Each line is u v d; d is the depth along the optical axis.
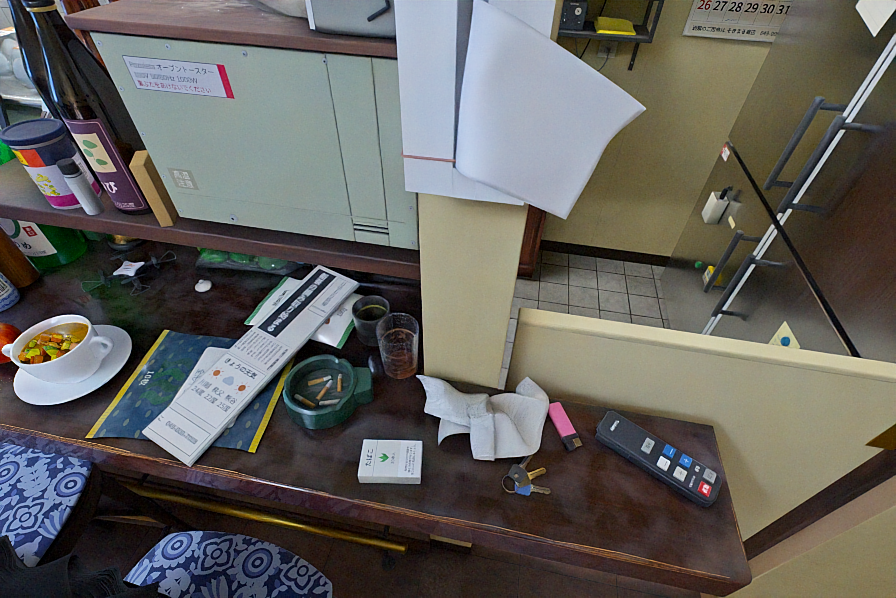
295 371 0.707
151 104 0.527
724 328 1.508
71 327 0.720
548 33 0.312
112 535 1.422
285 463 0.639
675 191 2.166
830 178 1.099
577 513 0.601
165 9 0.497
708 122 1.923
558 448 0.668
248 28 0.450
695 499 0.610
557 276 2.398
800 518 0.958
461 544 1.358
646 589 1.356
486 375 0.728
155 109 0.531
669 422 0.705
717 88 1.826
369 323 0.739
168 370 0.737
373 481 0.618
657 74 1.832
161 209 0.640
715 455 0.667
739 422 0.779
